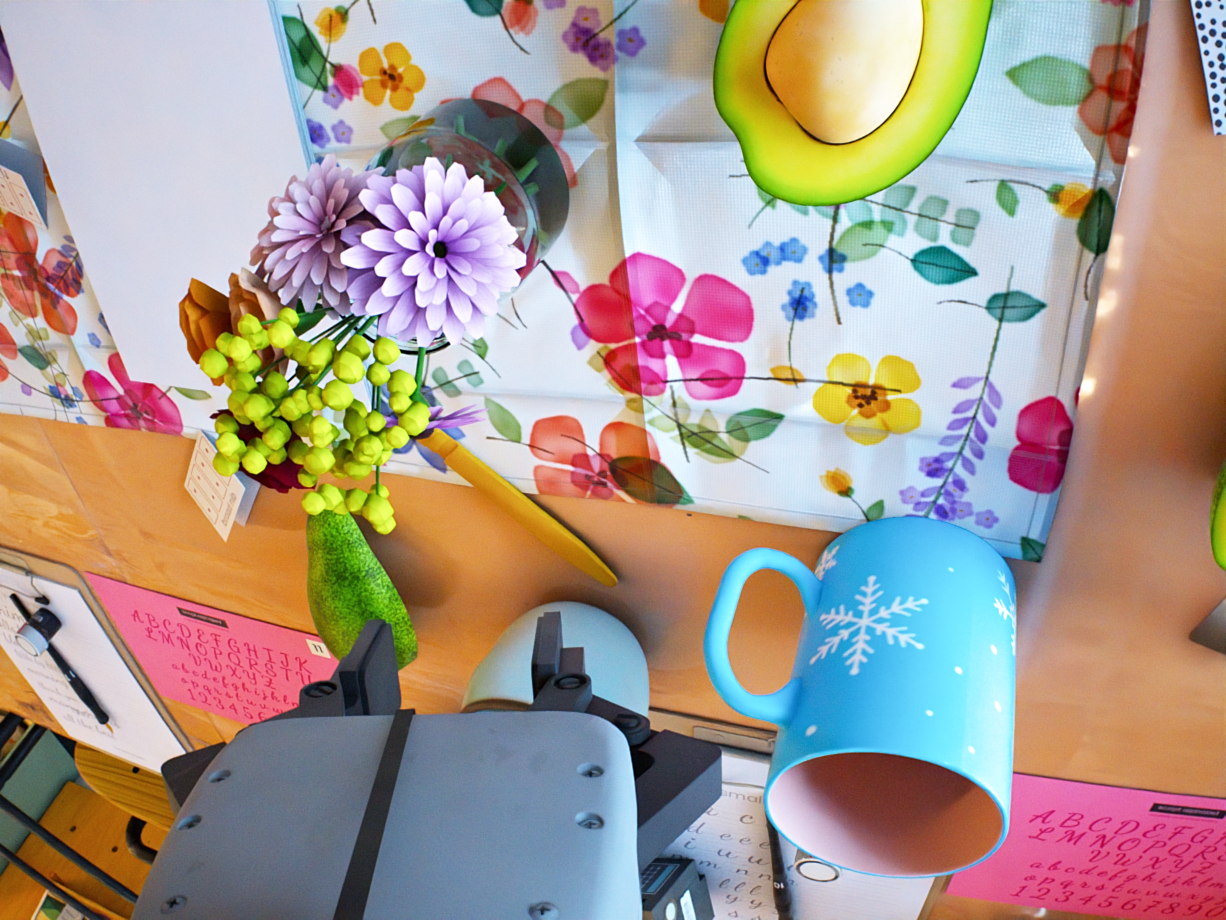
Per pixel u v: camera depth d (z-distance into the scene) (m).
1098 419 0.338
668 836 0.206
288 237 0.256
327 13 0.335
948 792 0.375
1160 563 0.368
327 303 0.270
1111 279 0.303
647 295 0.371
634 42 0.308
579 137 0.337
